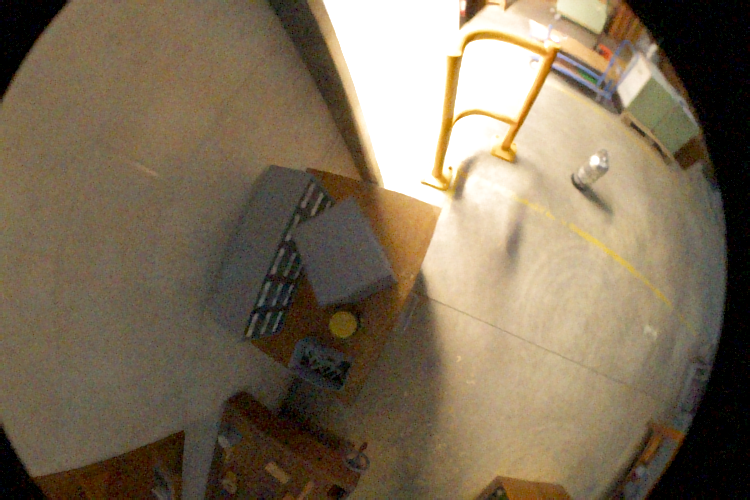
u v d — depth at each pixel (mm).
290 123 612
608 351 908
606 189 1062
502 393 1197
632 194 919
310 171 775
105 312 294
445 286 1452
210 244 544
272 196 561
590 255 1101
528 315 1236
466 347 1344
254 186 609
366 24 2148
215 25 240
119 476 252
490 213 1420
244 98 427
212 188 480
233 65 345
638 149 837
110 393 305
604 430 713
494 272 1361
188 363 583
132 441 358
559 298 1167
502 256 1357
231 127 443
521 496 687
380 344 620
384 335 621
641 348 721
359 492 1326
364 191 703
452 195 1521
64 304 194
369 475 1344
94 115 155
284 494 670
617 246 991
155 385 459
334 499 612
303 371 631
